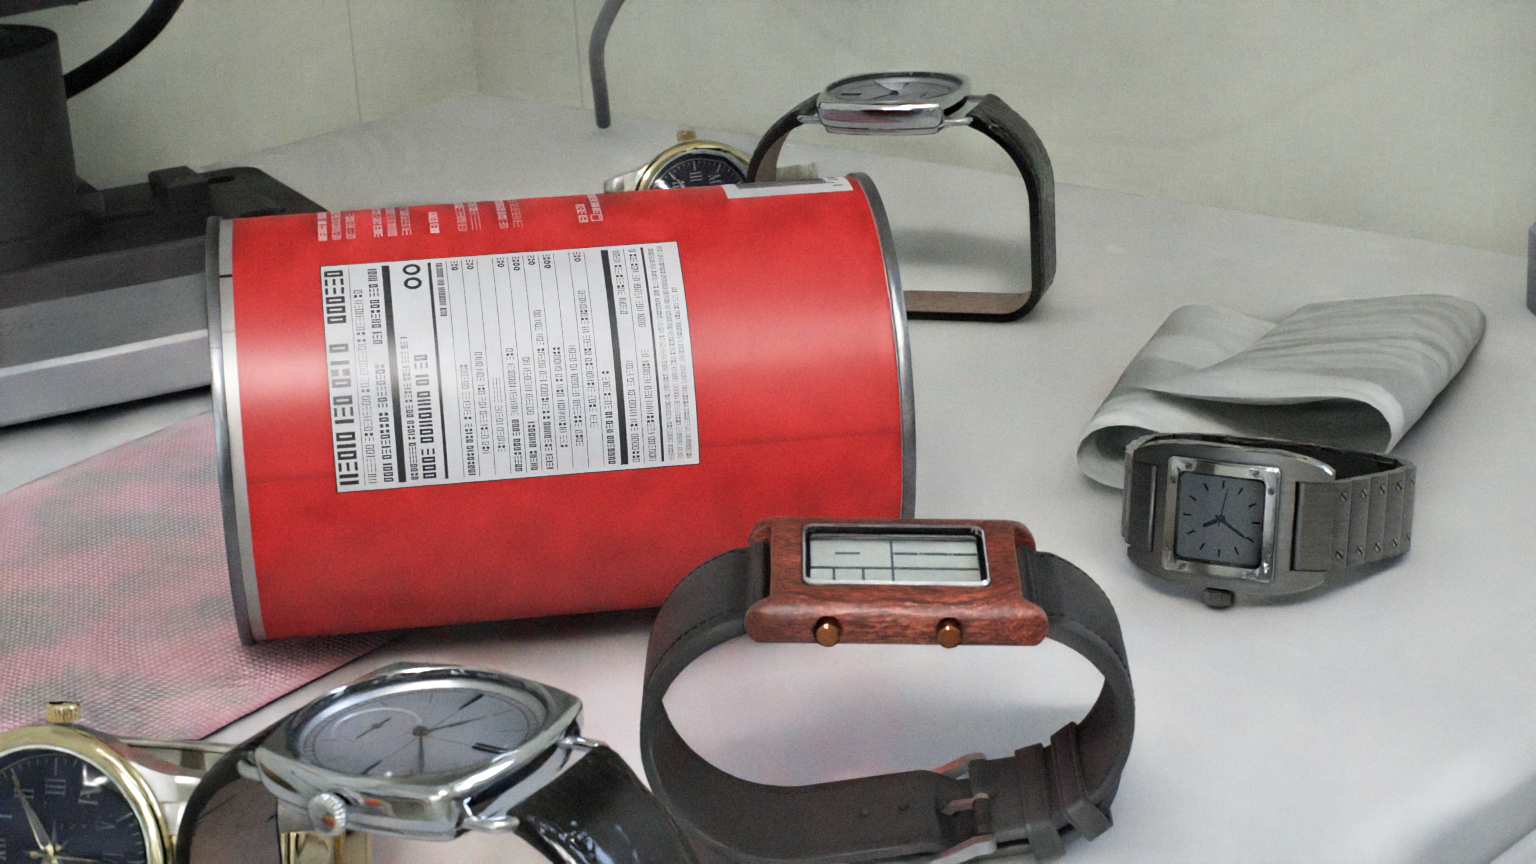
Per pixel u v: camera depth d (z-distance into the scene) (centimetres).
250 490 54.6
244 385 54.5
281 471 54.6
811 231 57.1
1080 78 95.7
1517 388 70.7
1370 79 88.2
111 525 66.3
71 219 80.1
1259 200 92.2
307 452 54.6
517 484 55.4
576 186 95.1
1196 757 52.6
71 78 88.3
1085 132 96.2
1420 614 58.1
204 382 75.6
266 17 108.0
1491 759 52.2
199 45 106.1
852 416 56.0
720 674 57.3
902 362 56.0
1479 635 56.9
